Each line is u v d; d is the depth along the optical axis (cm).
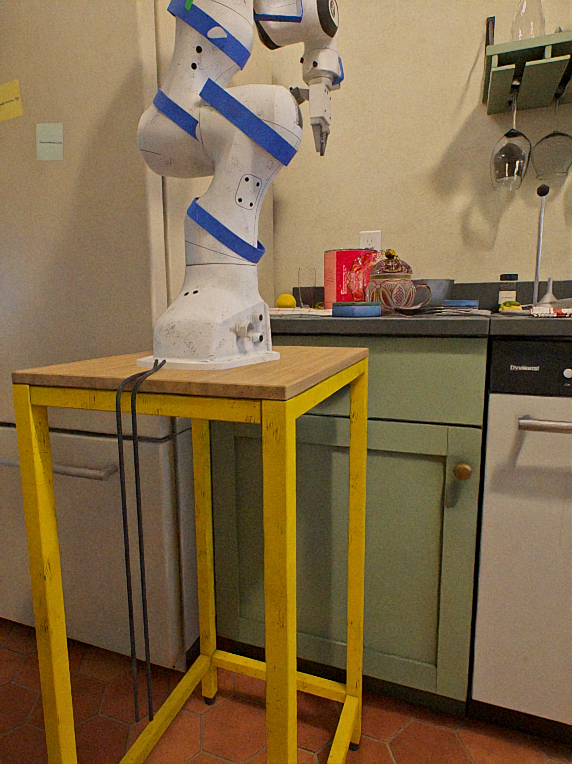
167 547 110.6
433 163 144.8
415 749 102.4
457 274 147.0
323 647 112.1
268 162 66.9
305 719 110.1
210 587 110.1
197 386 52.0
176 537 114.0
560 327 83.5
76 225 105.5
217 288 67.9
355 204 154.8
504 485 92.7
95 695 117.5
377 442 100.3
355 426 91.3
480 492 102.9
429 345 93.7
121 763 85.7
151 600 113.6
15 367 118.4
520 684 97.1
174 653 115.6
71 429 115.1
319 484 107.2
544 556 92.0
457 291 145.6
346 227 156.9
